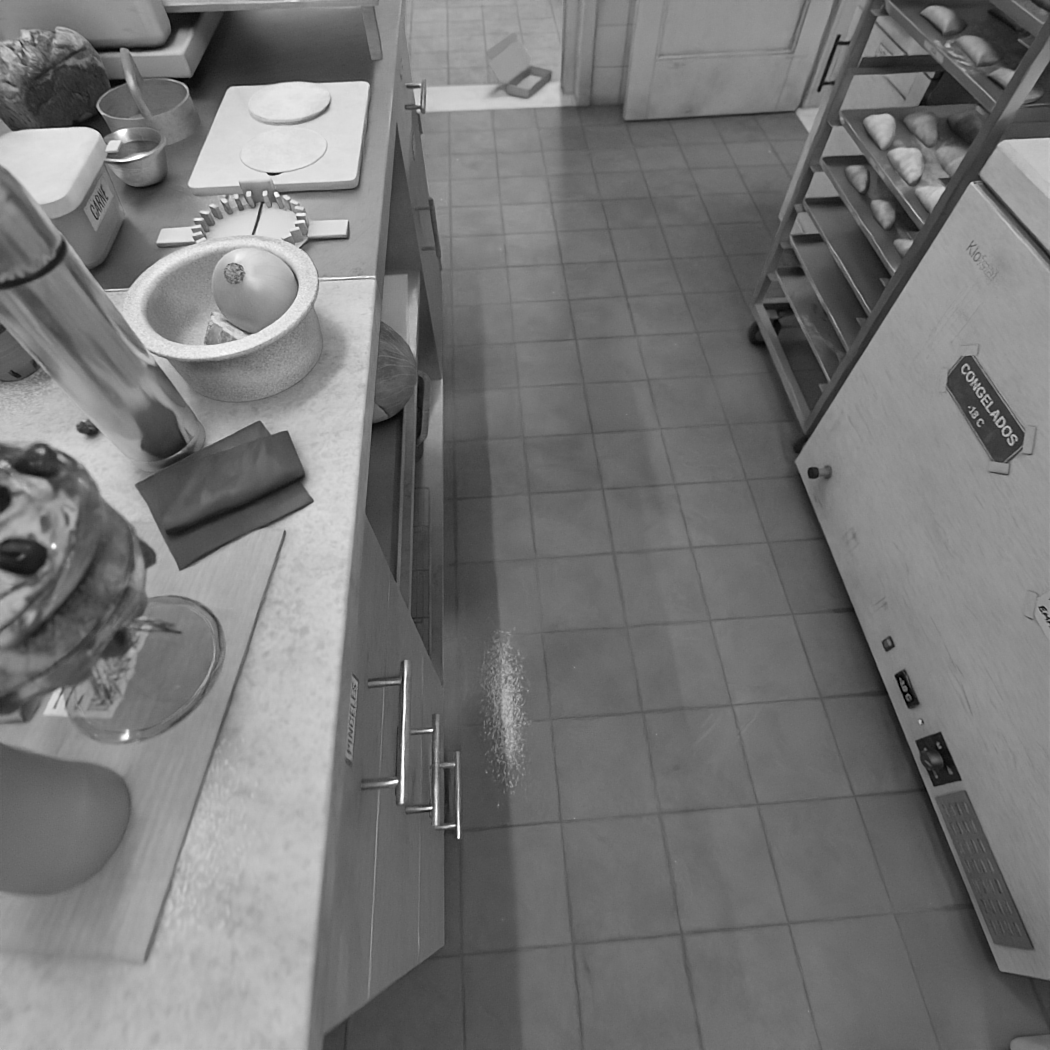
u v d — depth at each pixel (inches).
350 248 28.05
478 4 134.04
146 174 30.26
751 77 100.77
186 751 15.87
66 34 32.04
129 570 12.68
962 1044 38.99
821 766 48.12
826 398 56.08
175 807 15.15
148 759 15.77
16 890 12.94
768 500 61.96
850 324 55.82
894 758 48.37
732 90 102.15
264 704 16.71
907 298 43.42
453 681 51.92
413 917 29.18
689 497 62.19
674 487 62.88
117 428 18.95
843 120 51.58
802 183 57.86
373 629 24.95
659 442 66.14
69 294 15.59
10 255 14.19
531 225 88.34
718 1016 39.79
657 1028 39.47
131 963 13.59
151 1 33.65
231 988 13.35
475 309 78.25
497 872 44.25
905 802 46.68
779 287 80.49
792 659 52.86
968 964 41.23
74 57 32.59
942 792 43.33
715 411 68.57
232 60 39.03
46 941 13.67
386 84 37.11
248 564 18.88
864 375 49.10
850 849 44.97
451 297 79.61
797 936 42.12
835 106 52.13
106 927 13.81
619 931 42.30
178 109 32.67
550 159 98.32
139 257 27.73
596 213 89.95
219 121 33.68
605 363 72.81
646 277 81.71
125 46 34.90
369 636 24.18
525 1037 39.25
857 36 47.91
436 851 37.97
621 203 91.35
